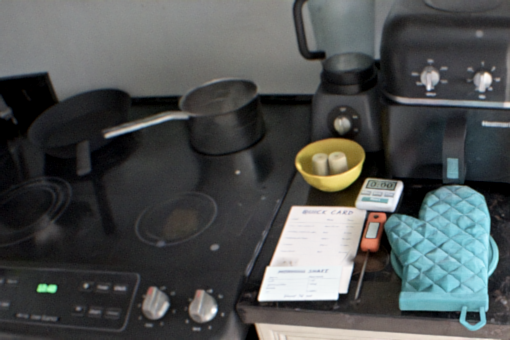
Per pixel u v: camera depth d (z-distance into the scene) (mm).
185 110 1273
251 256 1059
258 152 1278
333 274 1035
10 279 1031
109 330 985
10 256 1066
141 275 1028
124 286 1018
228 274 1024
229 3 1286
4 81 1410
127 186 1206
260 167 1240
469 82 1028
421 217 1091
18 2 1270
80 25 1324
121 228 1115
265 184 1200
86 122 1386
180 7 1294
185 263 1048
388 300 998
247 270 1038
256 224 1117
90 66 1406
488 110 1063
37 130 1318
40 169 1264
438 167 1156
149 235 1100
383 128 1117
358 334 1043
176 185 1204
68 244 1086
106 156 1286
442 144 1120
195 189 1193
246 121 1255
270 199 1167
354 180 1217
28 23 1314
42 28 1326
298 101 1423
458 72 1016
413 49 996
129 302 1007
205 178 1218
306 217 1138
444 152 1046
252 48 1365
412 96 1055
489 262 1050
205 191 1188
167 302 994
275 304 991
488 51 989
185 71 1413
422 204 1120
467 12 1004
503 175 1158
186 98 1274
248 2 1284
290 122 1359
